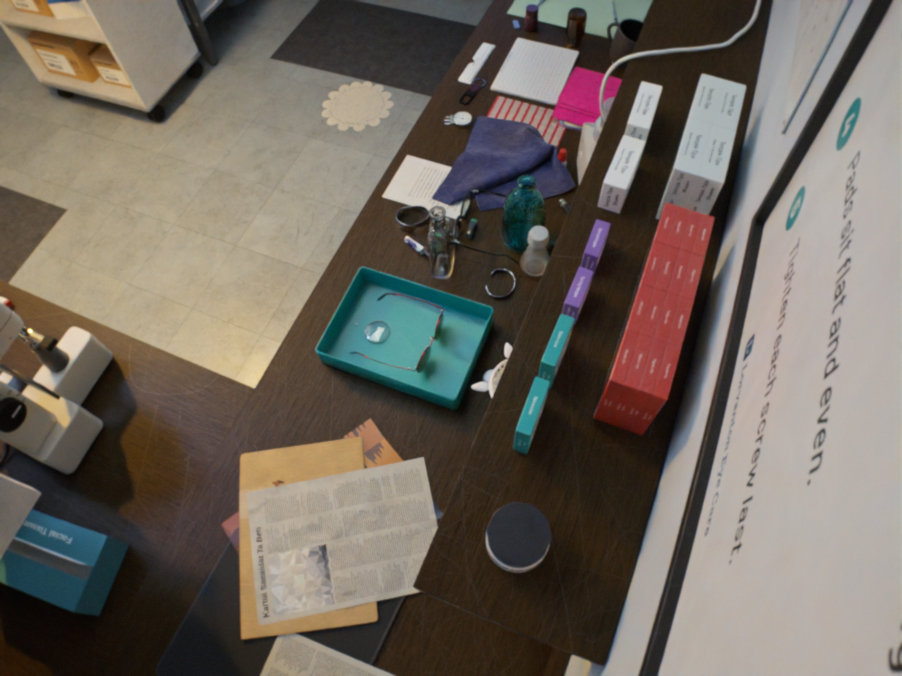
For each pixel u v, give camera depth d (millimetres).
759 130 754
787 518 250
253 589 933
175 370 1124
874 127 294
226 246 2374
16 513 685
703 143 731
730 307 587
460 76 1464
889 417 193
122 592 941
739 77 925
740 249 633
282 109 2722
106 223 2457
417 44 2885
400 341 1131
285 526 977
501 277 1193
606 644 570
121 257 2371
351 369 1084
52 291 2310
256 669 882
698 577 345
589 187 828
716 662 267
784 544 243
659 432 666
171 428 1071
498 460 658
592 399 687
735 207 759
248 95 2777
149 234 2419
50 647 902
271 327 2197
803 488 244
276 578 940
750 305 455
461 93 1437
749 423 355
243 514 988
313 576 940
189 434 1065
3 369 935
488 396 1080
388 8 3038
